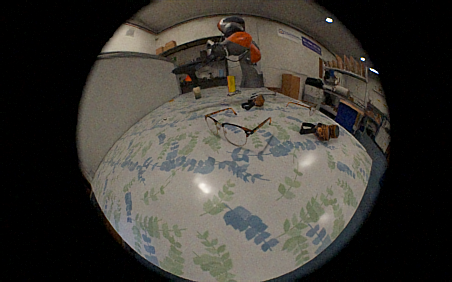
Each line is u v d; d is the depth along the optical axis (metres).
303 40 1.208
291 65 1.872
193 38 1.240
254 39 1.435
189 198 0.095
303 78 2.105
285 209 0.073
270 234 0.052
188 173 0.129
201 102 0.529
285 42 1.411
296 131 0.198
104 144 0.151
